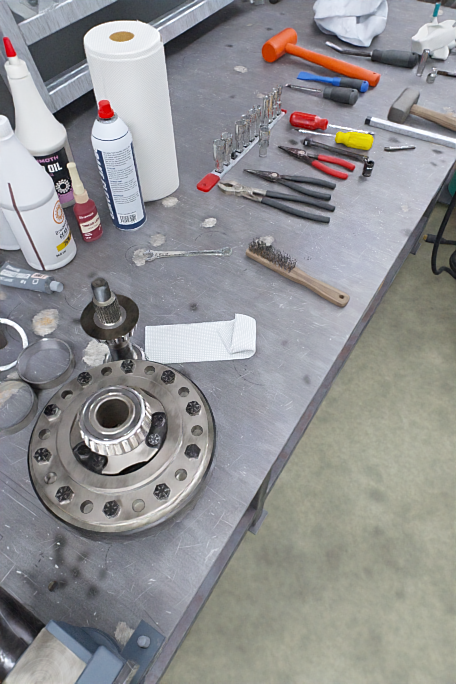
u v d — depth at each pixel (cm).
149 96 78.3
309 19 146.1
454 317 192.2
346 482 152.4
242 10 149.8
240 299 79.9
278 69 127.2
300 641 127.1
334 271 83.8
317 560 138.9
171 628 52.1
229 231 89.7
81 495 47.6
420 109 110.4
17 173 68.8
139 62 73.4
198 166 101.7
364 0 130.5
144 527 47.0
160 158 88.2
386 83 123.0
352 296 80.4
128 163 78.5
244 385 70.1
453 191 225.3
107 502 46.5
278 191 96.8
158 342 74.2
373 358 180.4
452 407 168.4
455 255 207.9
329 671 123.3
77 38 133.6
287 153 104.6
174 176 94.2
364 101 117.7
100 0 103.6
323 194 94.7
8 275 82.1
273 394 69.3
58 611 53.0
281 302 79.5
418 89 121.3
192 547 57.0
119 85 75.5
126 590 54.3
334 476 153.6
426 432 162.7
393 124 109.1
